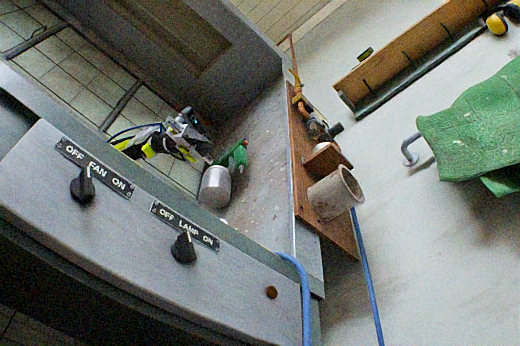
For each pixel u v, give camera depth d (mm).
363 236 909
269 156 1160
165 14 1523
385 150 1048
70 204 317
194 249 395
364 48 1593
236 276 458
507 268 540
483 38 950
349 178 823
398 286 727
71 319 811
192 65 1699
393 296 720
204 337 389
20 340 835
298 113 1112
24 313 844
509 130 579
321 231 747
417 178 877
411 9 1464
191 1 1374
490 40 917
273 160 1119
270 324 451
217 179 1136
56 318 827
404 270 741
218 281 427
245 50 1547
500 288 529
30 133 313
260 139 1311
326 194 762
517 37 825
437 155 706
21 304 790
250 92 1704
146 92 1542
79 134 391
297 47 2439
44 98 368
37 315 837
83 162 357
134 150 924
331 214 779
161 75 1636
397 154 994
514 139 557
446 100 950
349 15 2053
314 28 2434
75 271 308
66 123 382
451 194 758
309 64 2025
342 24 2041
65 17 1305
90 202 340
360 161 1113
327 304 855
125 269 330
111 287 332
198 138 795
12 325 840
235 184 1233
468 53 975
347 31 1902
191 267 405
